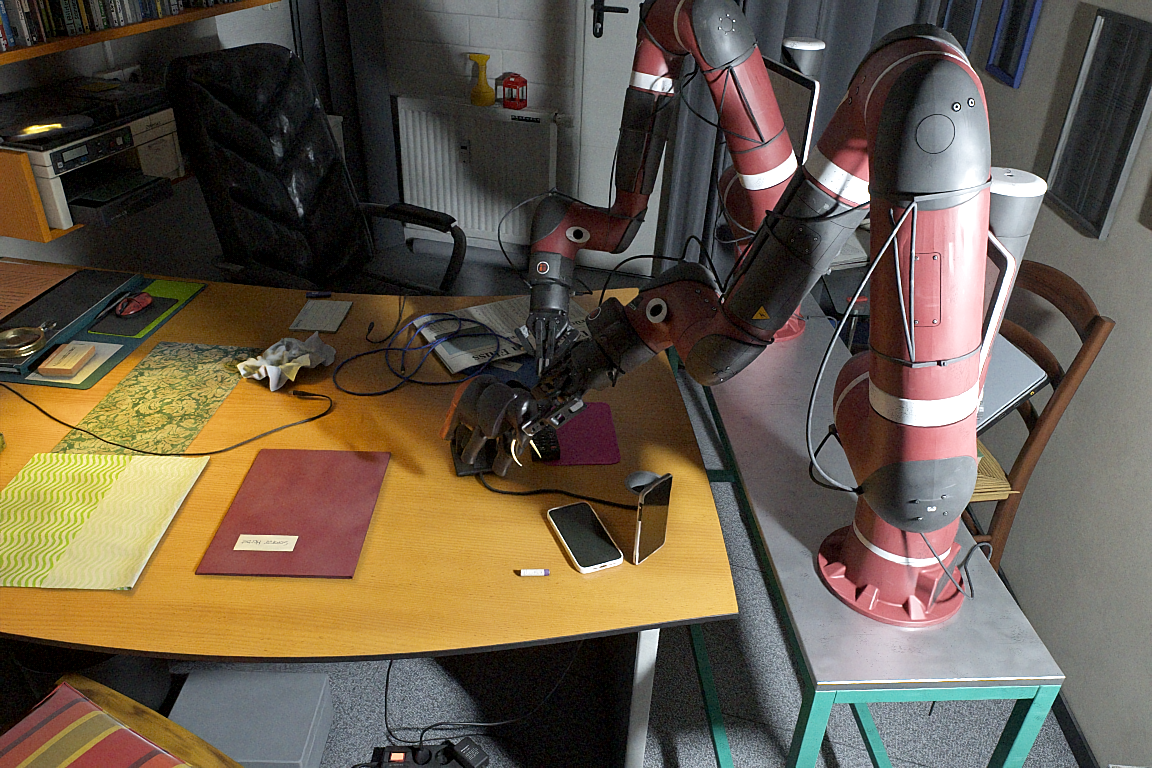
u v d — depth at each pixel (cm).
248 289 212.3
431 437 162.1
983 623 122.5
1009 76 250.9
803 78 164.7
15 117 199.2
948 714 202.8
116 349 184.7
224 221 242.6
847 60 319.6
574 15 355.1
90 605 123.8
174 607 124.1
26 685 197.4
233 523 138.9
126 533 136.4
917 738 196.9
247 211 245.7
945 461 89.9
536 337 164.2
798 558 132.5
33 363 177.6
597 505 147.0
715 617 126.9
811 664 115.1
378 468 152.4
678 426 168.3
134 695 177.1
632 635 151.8
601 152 381.9
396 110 397.8
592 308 210.5
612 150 380.0
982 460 212.0
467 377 179.7
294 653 117.9
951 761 192.1
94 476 148.2
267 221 251.5
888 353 86.2
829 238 97.9
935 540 118.3
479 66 365.6
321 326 196.0
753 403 169.8
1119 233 192.6
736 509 263.7
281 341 184.8
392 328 198.0
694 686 206.9
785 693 206.1
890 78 78.5
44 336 182.2
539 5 357.1
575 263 412.1
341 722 194.8
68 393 170.2
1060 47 225.1
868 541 122.6
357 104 387.1
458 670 208.3
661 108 157.1
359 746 189.8
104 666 168.3
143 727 140.4
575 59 363.0
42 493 143.9
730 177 175.2
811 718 116.1
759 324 105.5
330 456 154.9
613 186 388.0
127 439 157.8
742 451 155.9
